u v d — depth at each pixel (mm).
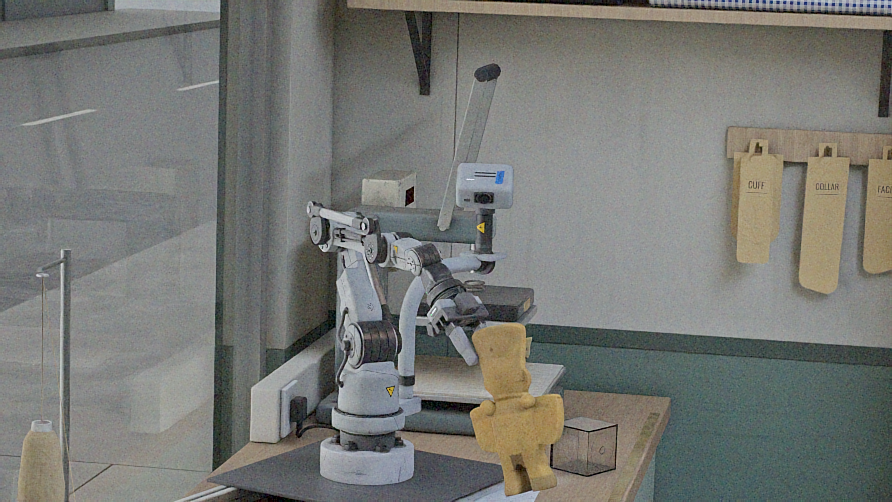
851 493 4149
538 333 4220
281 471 3376
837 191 4036
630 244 4162
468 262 3578
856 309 4097
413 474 3383
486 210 3597
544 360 4227
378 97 4217
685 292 4155
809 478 4160
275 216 3957
